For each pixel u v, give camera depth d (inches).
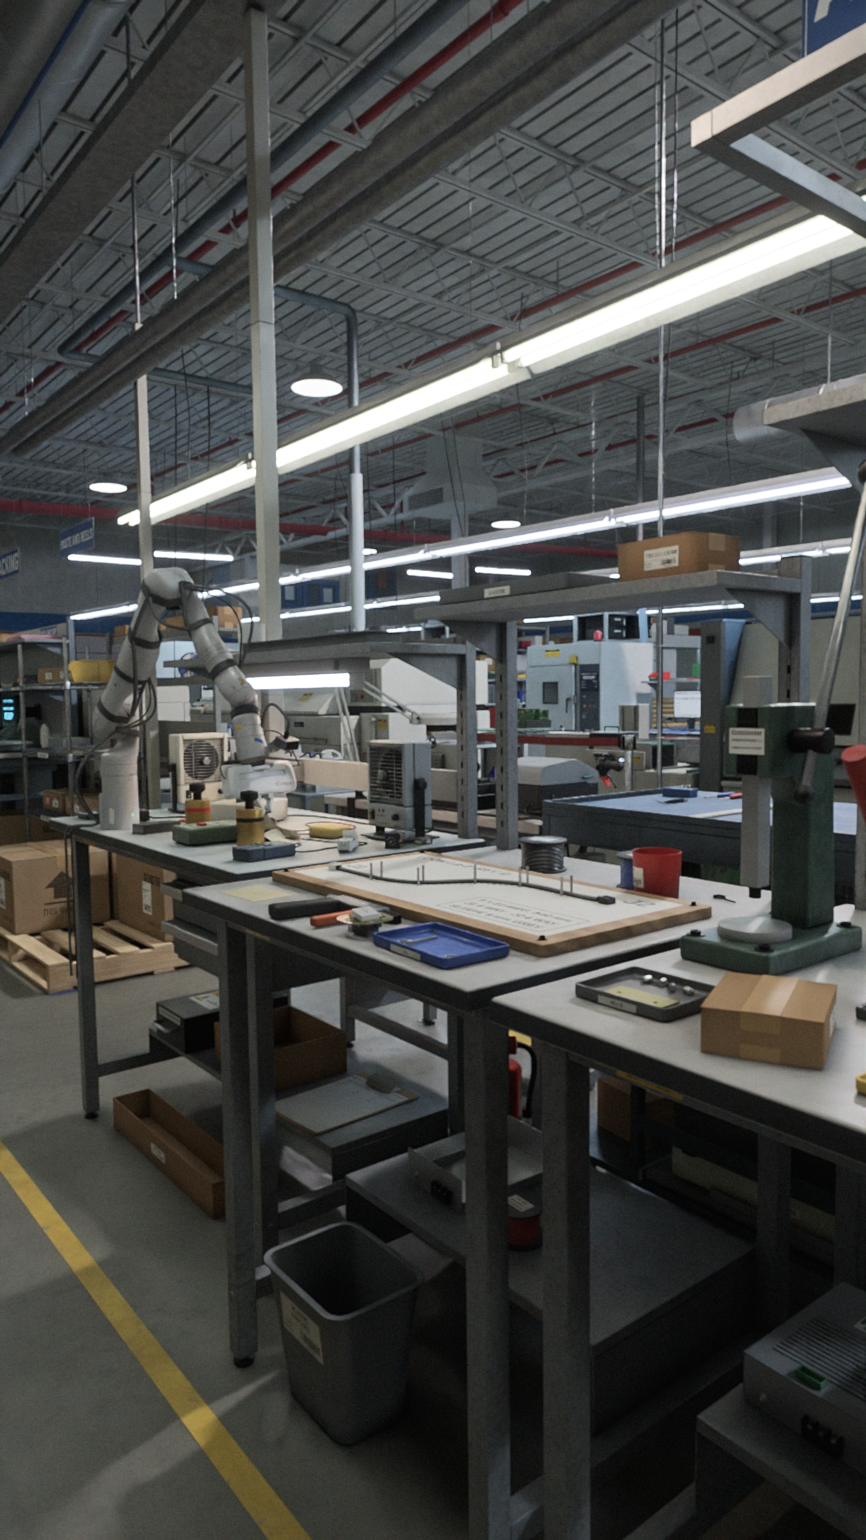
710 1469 51.42
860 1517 44.13
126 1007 156.59
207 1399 68.71
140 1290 81.49
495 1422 49.27
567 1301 43.92
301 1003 157.49
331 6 238.76
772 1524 57.80
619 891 63.30
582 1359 44.74
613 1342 57.08
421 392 192.31
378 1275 70.13
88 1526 58.27
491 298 422.19
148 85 133.81
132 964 172.48
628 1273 62.93
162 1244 88.33
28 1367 72.24
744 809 48.67
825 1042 35.39
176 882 90.64
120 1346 74.46
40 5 157.26
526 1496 52.30
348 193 135.65
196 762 117.24
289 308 430.23
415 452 686.94
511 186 329.47
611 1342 56.97
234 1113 70.15
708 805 93.10
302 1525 58.14
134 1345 74.52
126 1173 101.67
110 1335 75.76
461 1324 76.55
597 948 51.93
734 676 208.56
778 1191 64.17
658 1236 67.17
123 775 101.54
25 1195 97.36
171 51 126.85
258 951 78.86
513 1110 96.38
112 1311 78.70
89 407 233.34
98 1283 82.50
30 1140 109.59
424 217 350.03
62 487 777.78
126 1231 90.57
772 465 741.14
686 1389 60.18
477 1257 48.74
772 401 332.21
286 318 441.52
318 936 55.39
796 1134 31.93
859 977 46.07
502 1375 49.39
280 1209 81.98
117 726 100.52
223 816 103.21
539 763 110.59
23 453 275.88
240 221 319.30
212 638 93.19
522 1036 140.90
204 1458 63.37
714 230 330.66
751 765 47.82
